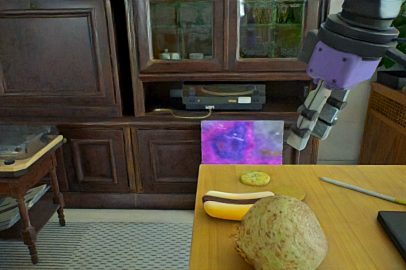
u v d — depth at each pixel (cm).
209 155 181.9
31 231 150.8
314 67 34.4
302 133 37.6
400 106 184.2
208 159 182.4
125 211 199.8
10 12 169.9
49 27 173.7
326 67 33.4
